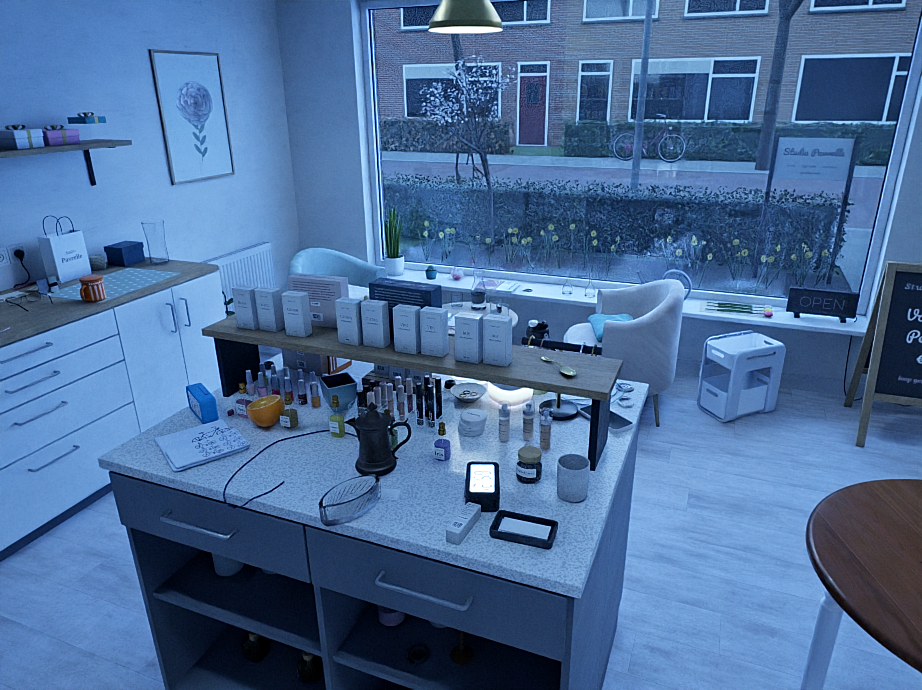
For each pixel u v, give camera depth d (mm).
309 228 4965
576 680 1417
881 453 3299
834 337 3825
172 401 3235
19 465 2545
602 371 1548
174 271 3283
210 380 3463
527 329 1970
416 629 1678
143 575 1773
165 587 1828
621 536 1971
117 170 3474
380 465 1532
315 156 4728
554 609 1234
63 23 3100
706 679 2055
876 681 2043
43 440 2624
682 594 2399
